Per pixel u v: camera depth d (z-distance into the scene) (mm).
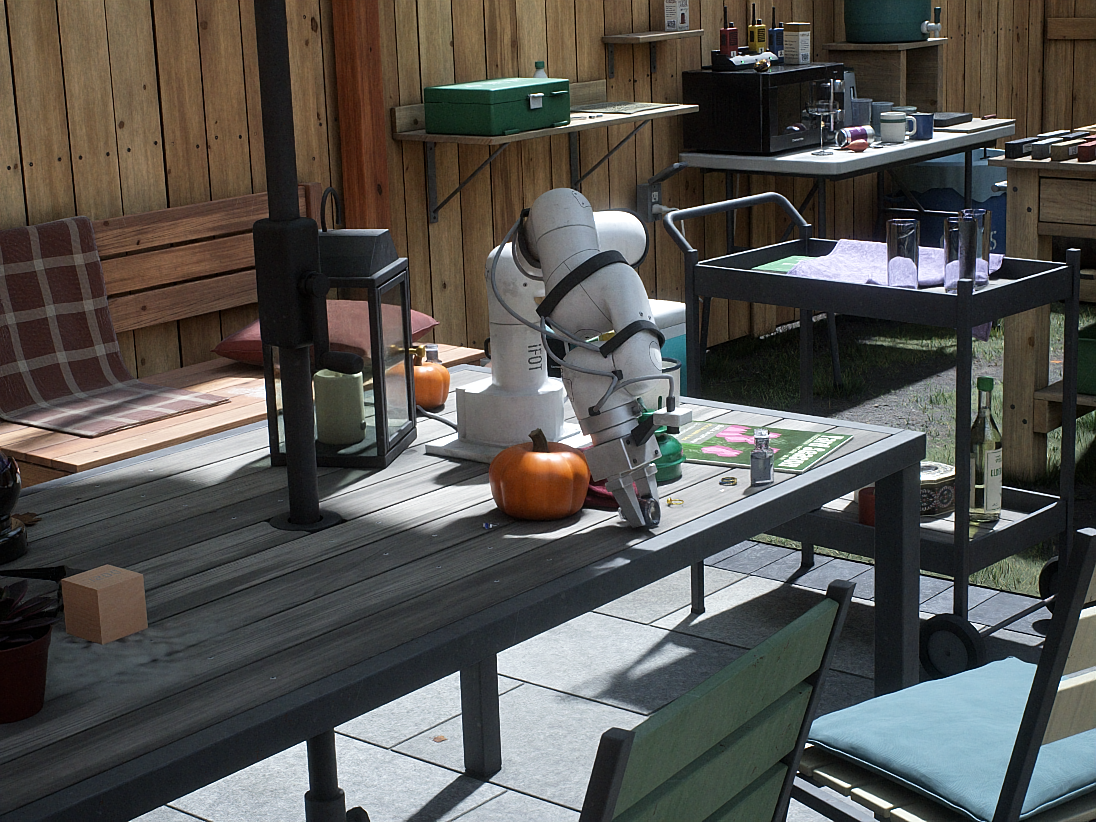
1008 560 4545
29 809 1708
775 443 2780
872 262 4199
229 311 5048
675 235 4114
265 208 5014
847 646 4059
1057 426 5142
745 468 2679
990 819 2187
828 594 1842
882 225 7532
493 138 5192
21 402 4404
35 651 1891
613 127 6177
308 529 2477
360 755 3615
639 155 6301
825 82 6335
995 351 6690
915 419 5842
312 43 5155
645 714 3754
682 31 6174
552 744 3630
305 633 2113
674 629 4195
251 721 1880
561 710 3786
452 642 2080
